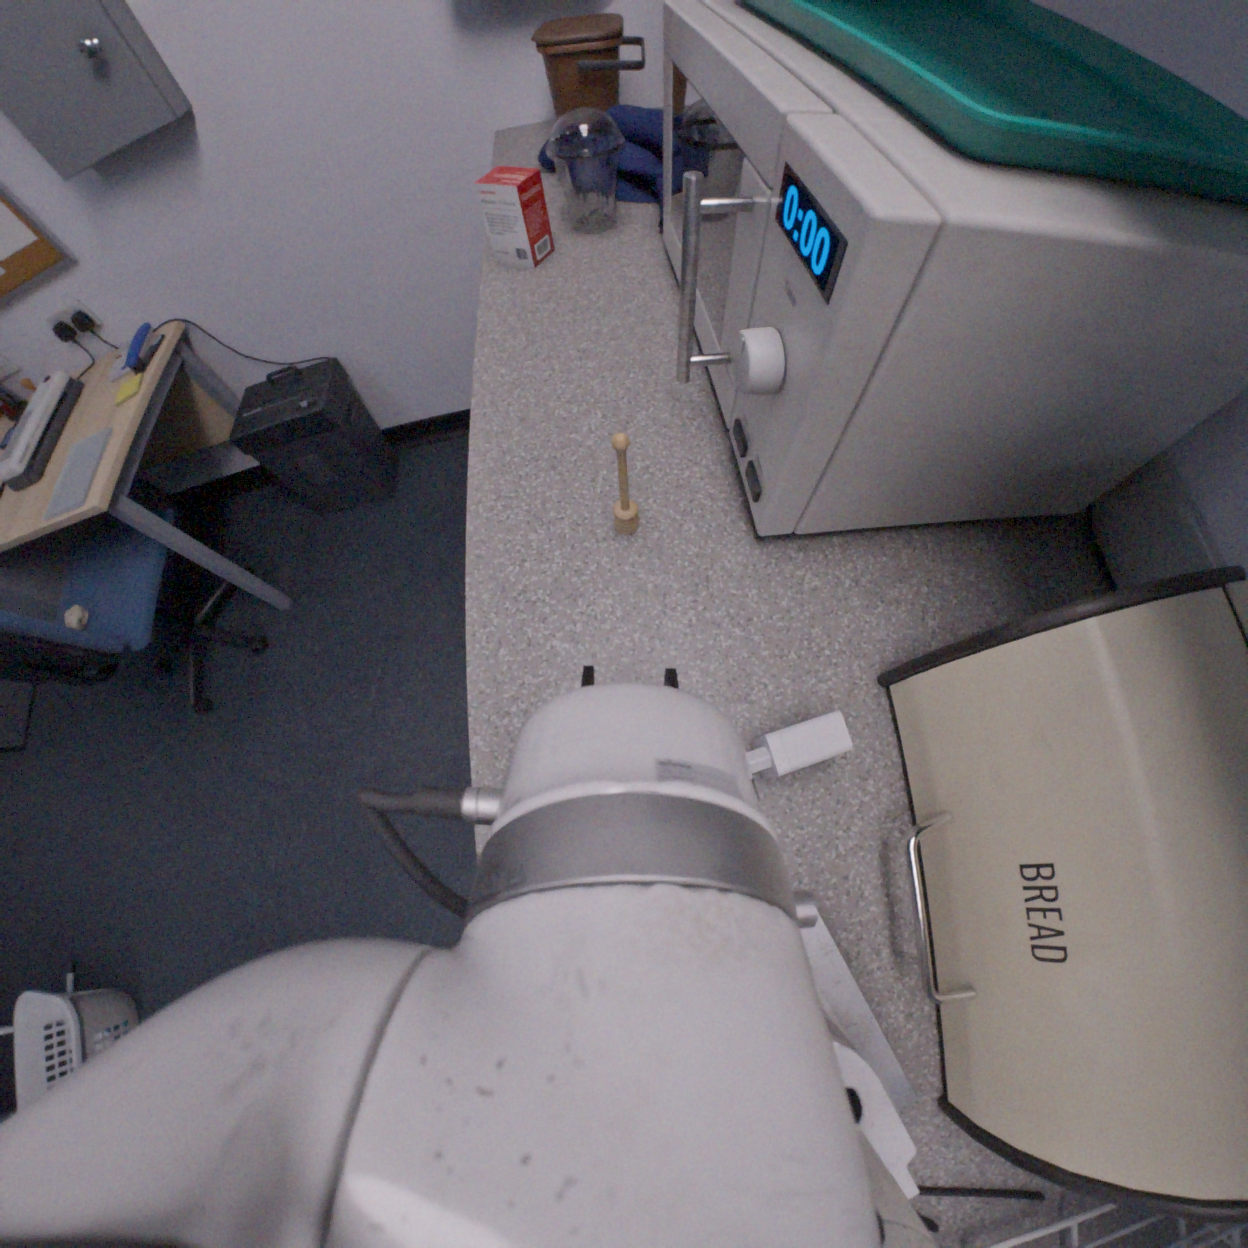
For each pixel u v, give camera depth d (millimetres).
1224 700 163
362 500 1516
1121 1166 137
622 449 299
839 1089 56
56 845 1264
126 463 836
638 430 430
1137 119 160
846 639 356
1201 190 129
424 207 855
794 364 235
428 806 129
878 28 208
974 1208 214
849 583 369
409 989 62
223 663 1418
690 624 370
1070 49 196
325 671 1373
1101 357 183
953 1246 206
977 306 163
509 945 73
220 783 1292
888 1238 95
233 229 786
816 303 193
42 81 394
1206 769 161
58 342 873
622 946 67
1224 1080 122
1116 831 181
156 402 911
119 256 747
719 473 409
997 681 242
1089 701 201
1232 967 134
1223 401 203
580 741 125
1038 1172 164
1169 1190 120
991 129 124
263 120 609
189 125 574
